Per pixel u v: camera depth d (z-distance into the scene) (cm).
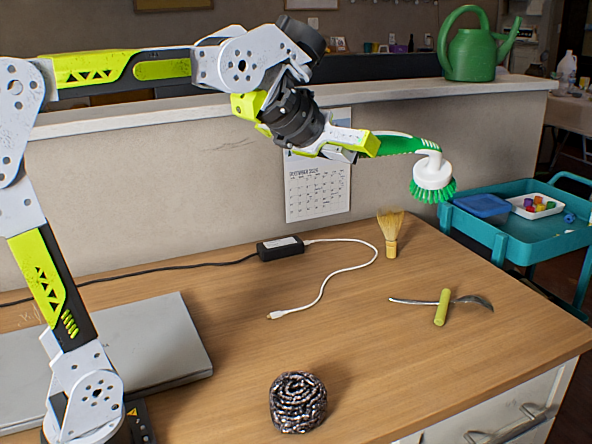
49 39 355.2
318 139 55.7
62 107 380.7
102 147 84.8
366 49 461.2
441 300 78.7
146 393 61.6
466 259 96.0
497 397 68.4
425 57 146.1
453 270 92.0
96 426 46.3
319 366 67.6
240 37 42.5
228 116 92.3
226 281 90.3
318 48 49.5
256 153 98.0
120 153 86.6
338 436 55.6
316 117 53.3
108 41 374.7
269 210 104.8
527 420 77.2
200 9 391.8
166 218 95.7
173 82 40.0
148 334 71.2
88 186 86.6
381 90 101.9
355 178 110.7
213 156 94.4
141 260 97.1
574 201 118.8
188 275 92.7
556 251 98.3
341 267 94.4
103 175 86.9
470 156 123.0
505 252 98.8
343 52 436.1
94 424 46.0
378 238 106.3
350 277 90.8
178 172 92.8
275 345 72.3
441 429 66.8
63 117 83.7
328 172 105.9
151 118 84.5
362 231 109.9
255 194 101.8
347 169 107.7
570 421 139.4
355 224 113.6
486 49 111.9
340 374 65.9
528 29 787.9
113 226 91.7
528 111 125.4
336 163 105.8
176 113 86.0
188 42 401.7
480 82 115.7
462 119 116.7
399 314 79.0
